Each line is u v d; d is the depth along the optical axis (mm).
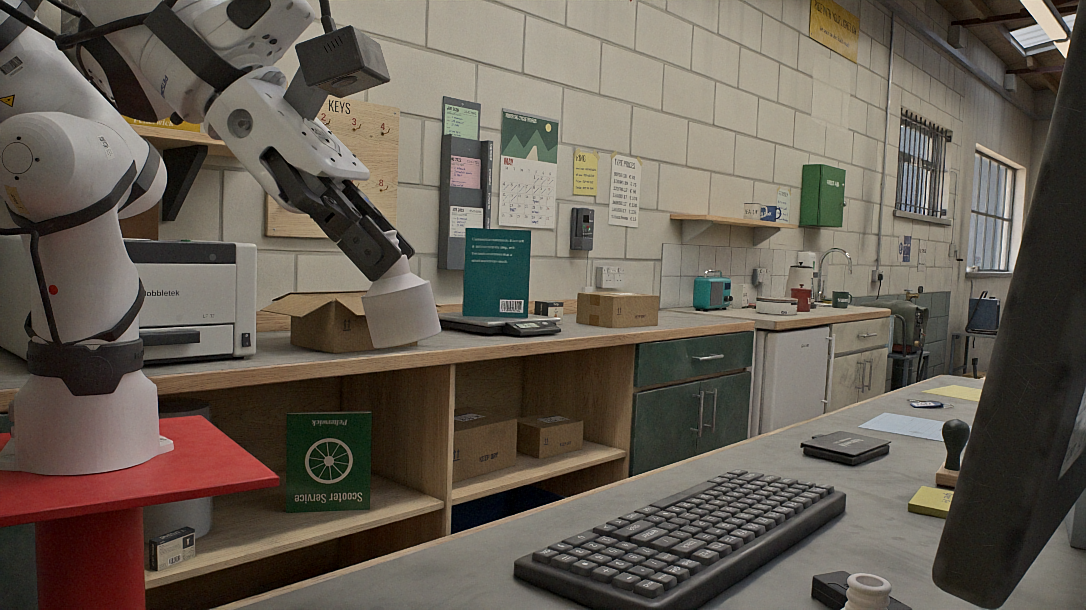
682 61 3588
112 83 609
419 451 2106
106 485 789
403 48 2444
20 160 726
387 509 1960
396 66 2431
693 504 720
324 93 591
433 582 580
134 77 606
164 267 1534
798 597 577
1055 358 301
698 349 2854
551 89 2958
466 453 2230
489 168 2685
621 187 3320
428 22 2507
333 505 1927
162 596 2009
